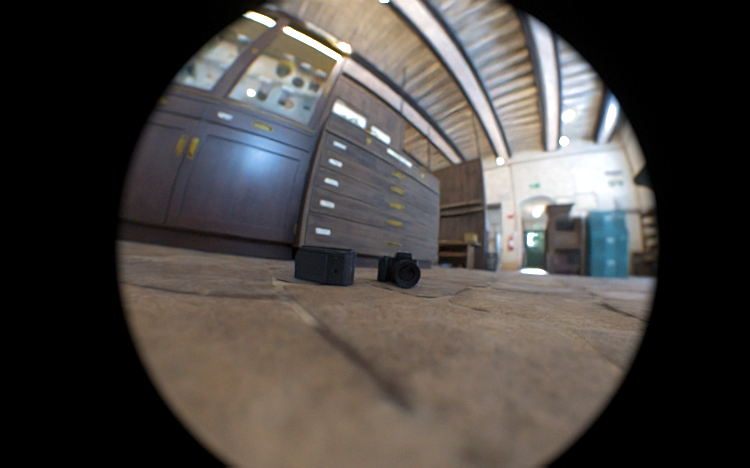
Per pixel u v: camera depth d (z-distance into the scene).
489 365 0.080
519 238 3.967
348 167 0.848
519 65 1.581
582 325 0.112
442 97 2.955
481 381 0.066
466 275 0.968
